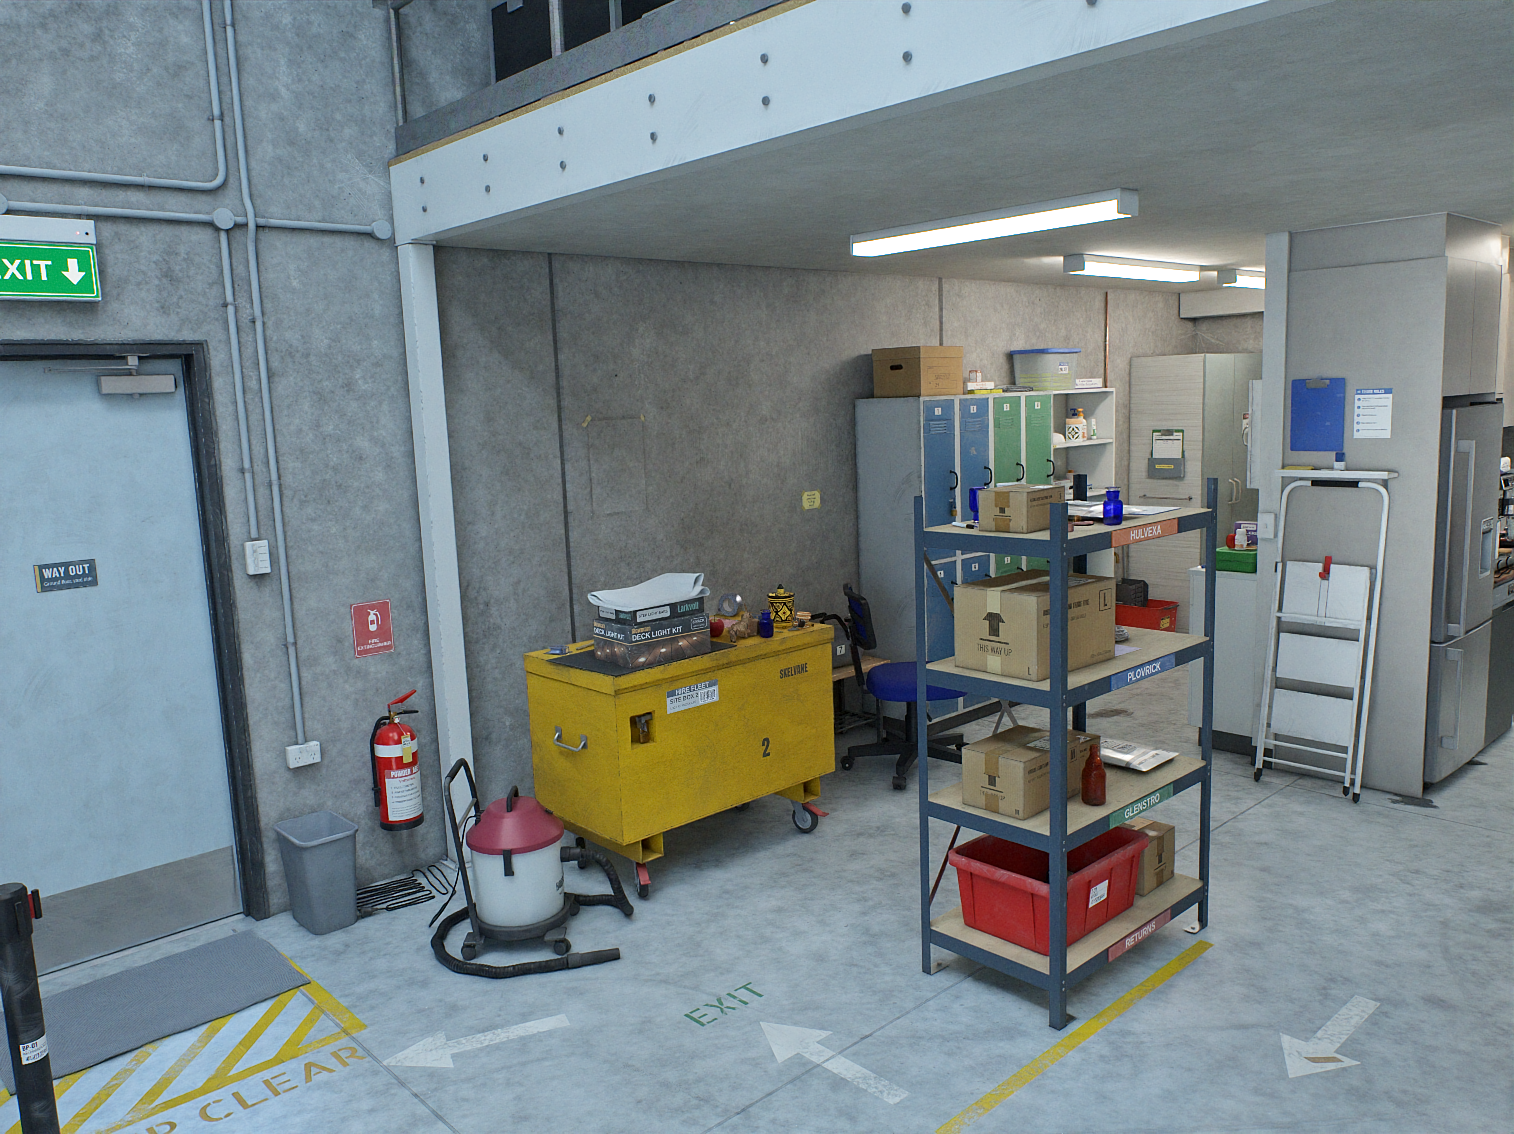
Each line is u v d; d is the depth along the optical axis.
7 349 3.542
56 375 3.728
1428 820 4.725
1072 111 2.684
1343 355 4.961
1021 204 4.029
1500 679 5.559
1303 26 2.094
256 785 4.180
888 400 5.975
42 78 3.547
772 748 4.615
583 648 4.530
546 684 4.390
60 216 3.612
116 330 3.747
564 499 4.985
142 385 3.861
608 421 5.091
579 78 3.389
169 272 3.839
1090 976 3.592
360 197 4.254
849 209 3.993
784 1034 3.335
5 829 3.739
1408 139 3.150
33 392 3.688
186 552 4.044
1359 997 3.404
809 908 4.150
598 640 4.289
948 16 2.409
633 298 5.125
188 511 4.036
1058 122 2.791
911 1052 3.219
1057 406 7.435
